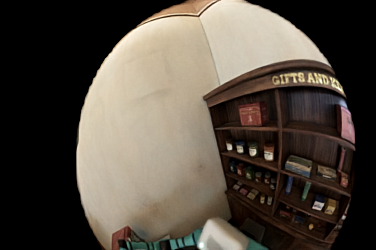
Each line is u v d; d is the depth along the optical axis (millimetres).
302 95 416
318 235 340
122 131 542
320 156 441
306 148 538
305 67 191
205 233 271
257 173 919
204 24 603
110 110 417
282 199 671
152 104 665
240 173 1110
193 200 1099
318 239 307
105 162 456
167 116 772
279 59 420
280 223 721
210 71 919
